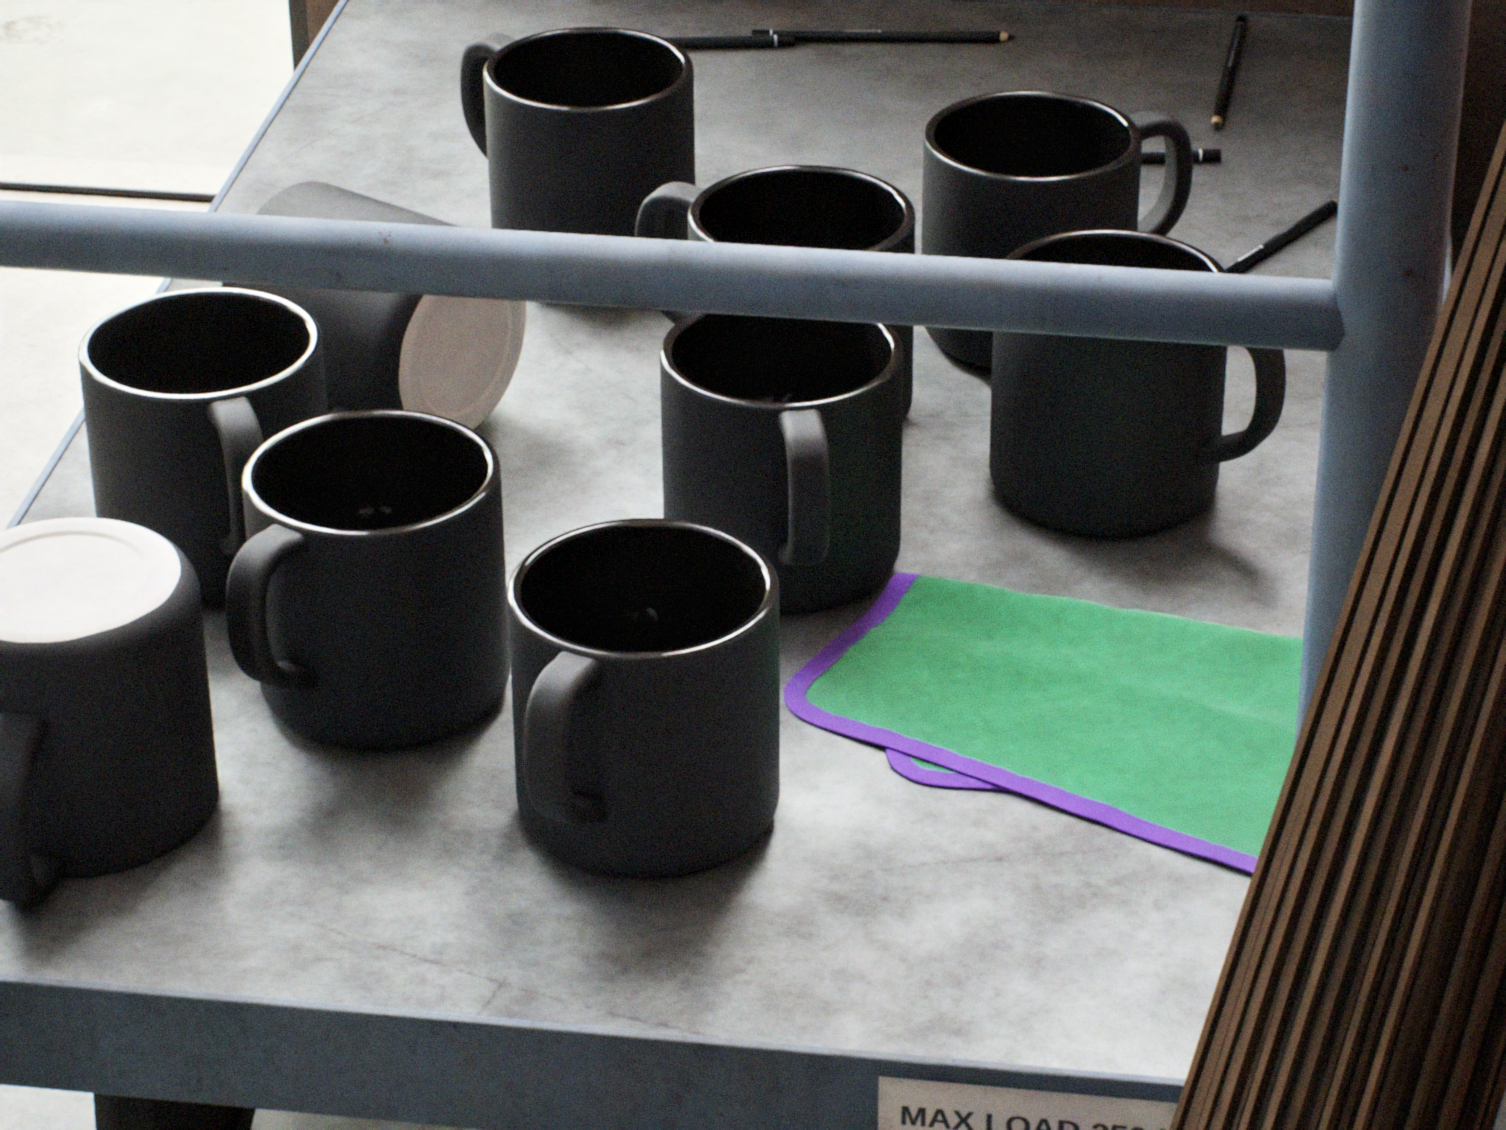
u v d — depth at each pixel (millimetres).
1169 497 1326
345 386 1361
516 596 1141
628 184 1471
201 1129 1271
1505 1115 1356
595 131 1456
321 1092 1121
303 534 1178
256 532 1195
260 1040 1114
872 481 1274
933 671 1257
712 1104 1101
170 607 1142
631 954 1128
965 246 1418
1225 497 1362
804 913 1145
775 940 1133
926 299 925
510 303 1391
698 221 1365
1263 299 914
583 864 1156
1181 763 1208
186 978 1119
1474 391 606
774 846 1175
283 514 1239
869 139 1631
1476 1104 667
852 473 1265
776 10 1756
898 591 1297
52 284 1935
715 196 1390
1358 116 884
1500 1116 1356
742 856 1171
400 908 1148
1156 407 1304
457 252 940
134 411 1257
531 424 1412
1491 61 1786
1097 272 923
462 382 1383
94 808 1150
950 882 1158
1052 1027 1096
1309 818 653
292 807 1195
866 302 927
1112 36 1727
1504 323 593
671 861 1150
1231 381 1438
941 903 1149
